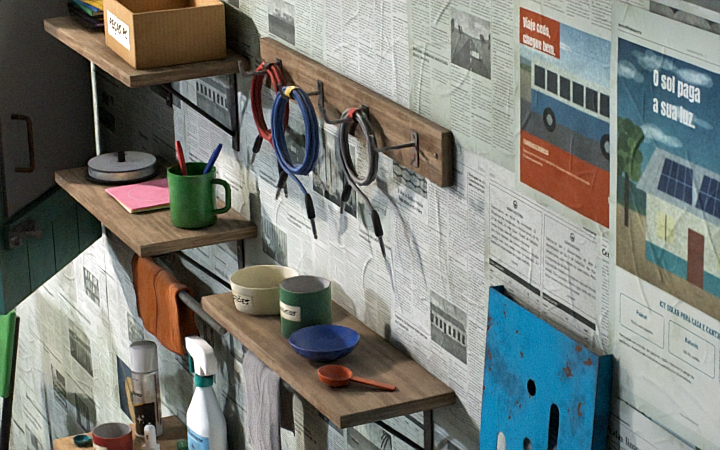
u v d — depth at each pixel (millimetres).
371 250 2902
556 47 2334
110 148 3955
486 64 2497
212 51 3199
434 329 2756
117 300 4085
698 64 2075
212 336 3594
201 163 3323
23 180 3689
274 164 3185
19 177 3671
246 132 3274
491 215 2551
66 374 4547
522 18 2394
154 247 3229
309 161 2886
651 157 2188
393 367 2810
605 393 2345
